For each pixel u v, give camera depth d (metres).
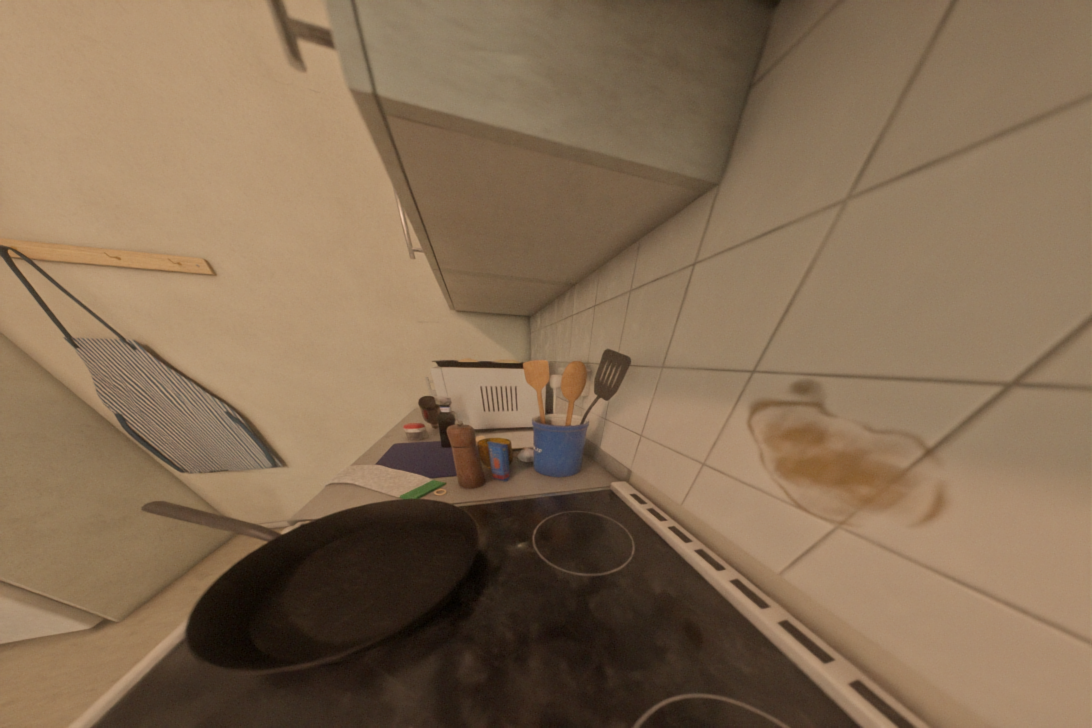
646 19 0.191
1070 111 0.113
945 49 0.138
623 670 0.212
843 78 0.173
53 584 0.809
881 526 0.187
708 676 0.209
